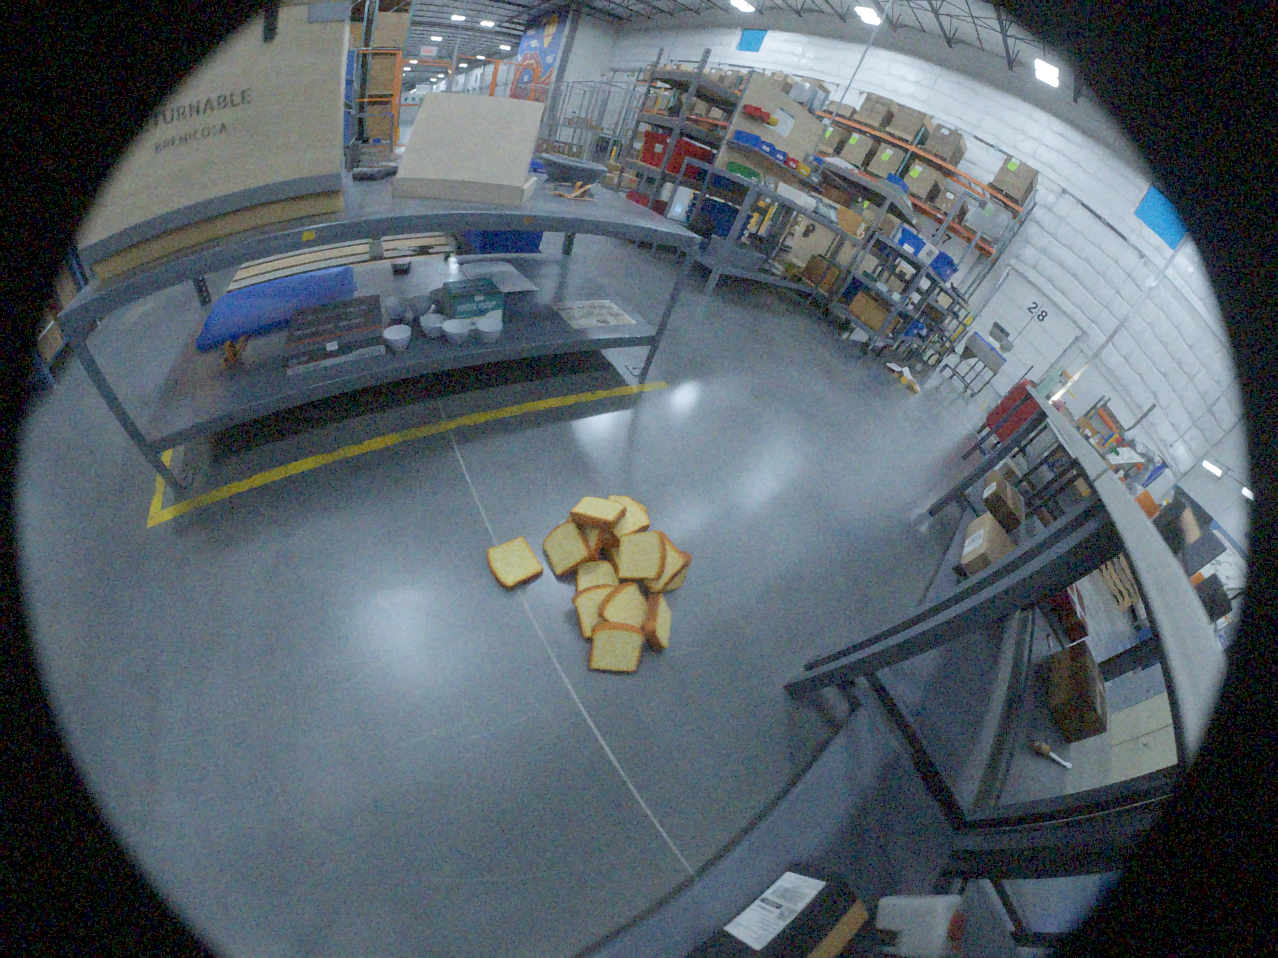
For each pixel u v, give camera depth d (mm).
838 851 468
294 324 780
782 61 7767
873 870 444
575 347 1213
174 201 252
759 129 2034
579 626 816
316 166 423
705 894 396
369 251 1325
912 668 778
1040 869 274
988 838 422
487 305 1035
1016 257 5904
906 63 4974
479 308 1026
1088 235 3843
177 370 613
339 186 488
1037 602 1200
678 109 1991
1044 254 5174
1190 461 3051
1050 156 3566
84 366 245
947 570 1084
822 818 509
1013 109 3581
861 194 3232
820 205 2229
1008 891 381
